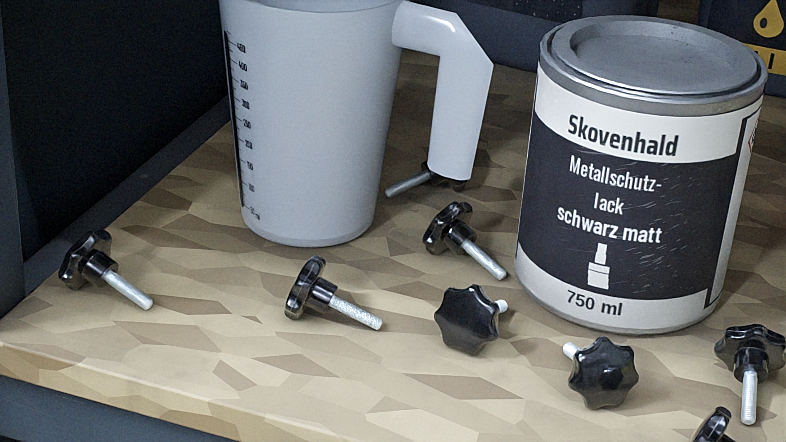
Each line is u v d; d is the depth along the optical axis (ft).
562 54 1.904
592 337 1.985
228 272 2.082
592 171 1.880
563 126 1.891
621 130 1.832
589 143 1.866
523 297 2.071
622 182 1.867
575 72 1.887
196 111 2.746
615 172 1.863
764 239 2.282
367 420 1.777
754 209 2.376
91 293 2.006
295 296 1.928
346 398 1.817
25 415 1.954
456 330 1.913
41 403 1.931
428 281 2.095
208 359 1.876
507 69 2.875
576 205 1.918
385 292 2.059
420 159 2.469
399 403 1.814
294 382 1.841
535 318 2.021
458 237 2.118
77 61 2.255
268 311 1.992
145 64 2.490
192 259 2.109
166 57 2.566
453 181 2.326
